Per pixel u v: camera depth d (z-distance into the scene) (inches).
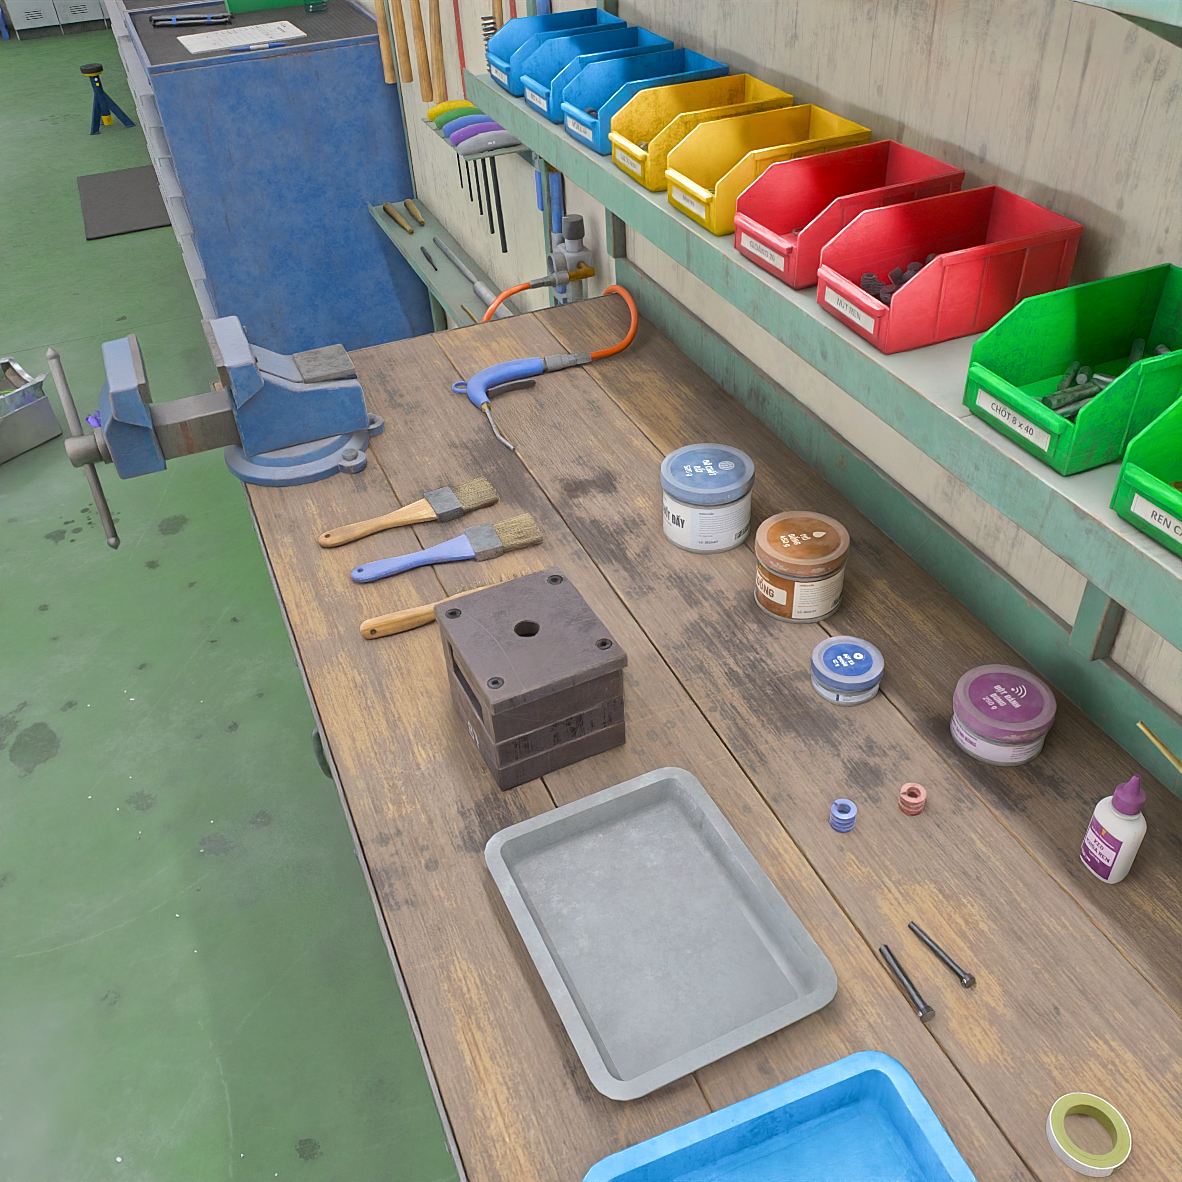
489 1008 33.02
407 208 114.60
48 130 231.83
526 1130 30.12
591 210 76.27
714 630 45.97
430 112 84.83
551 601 40.22
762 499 53.32
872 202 36.24
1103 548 25.56
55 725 91.39
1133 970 32.98
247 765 86.83
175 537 111.98
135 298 160.19
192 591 104.79
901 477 48.56
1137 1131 29.33
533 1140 29.90
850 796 38.70
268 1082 66.40
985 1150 29.13
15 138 228.30
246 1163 62.71
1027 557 42.16
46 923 76.11
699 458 50.26
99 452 54.34
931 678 43.12
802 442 55.30
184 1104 65.58
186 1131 64.31
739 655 44.69
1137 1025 31.63
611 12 61.40
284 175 113.69
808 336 35.06
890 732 40.99
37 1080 67.20
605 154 49.34
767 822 37.98
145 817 83.15
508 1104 30.71
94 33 306.29
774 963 33.63
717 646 45.18
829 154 39.18
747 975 33.35
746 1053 31.53
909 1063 31.07
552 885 36.25
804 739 40.92
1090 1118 29.65
